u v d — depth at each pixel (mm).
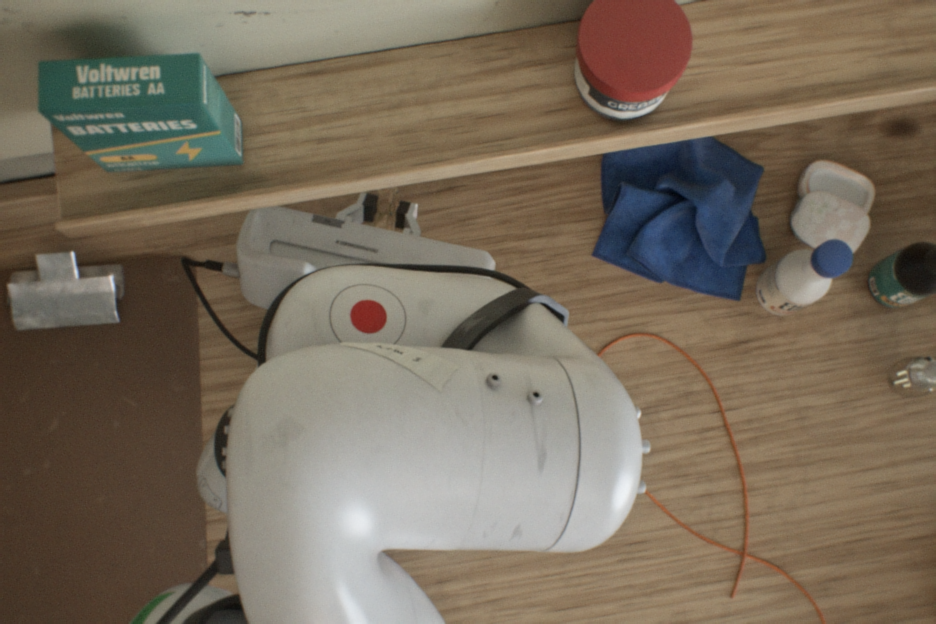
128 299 908
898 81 689
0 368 897
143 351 901
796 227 916
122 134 603
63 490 882
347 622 380
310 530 371
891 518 891
